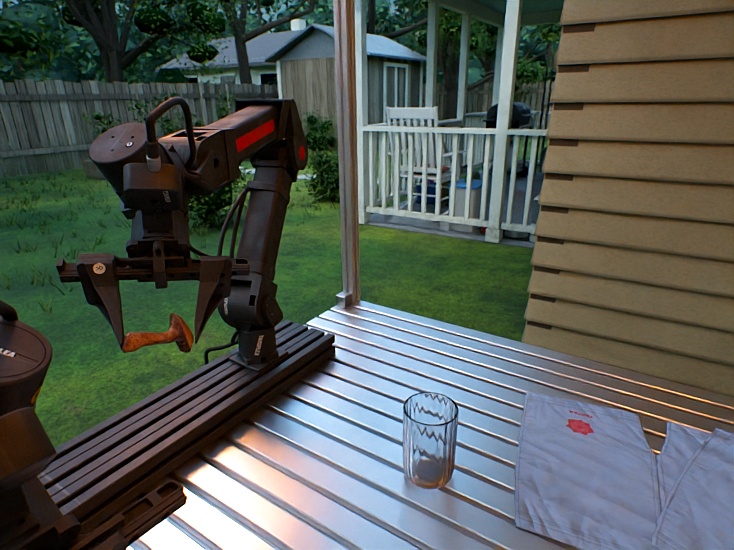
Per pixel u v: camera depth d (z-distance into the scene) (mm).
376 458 629
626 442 638
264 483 583
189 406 666
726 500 534
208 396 688
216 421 651
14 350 258
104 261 419
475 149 7110
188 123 479
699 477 575
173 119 8248
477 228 4405
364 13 4025
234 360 771
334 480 586
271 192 749
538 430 664
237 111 746
